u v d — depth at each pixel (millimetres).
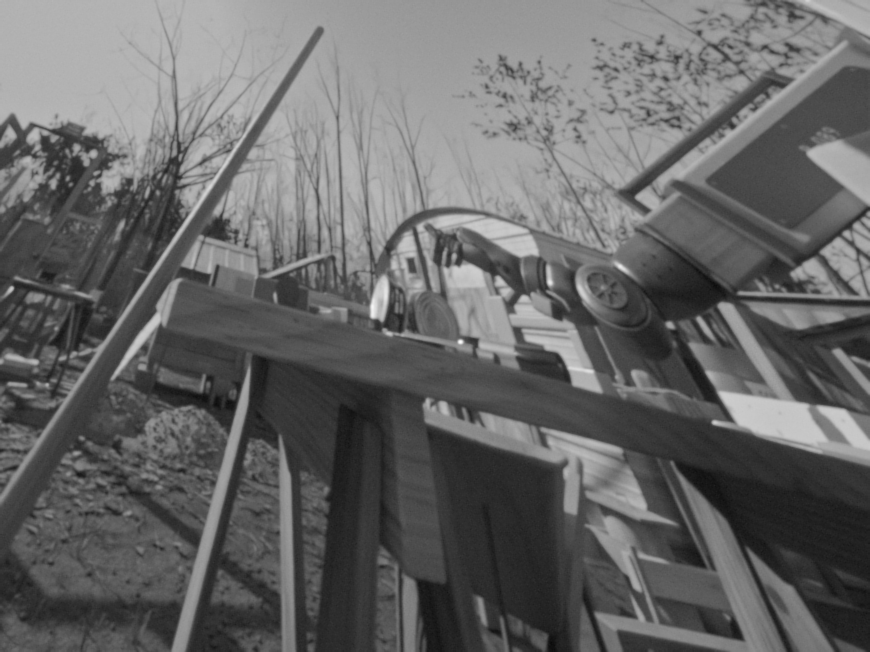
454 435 787
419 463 258
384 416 282
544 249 3957
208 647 947
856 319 2465
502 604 644
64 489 1447
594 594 1638
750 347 1480
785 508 554
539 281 404
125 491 1553
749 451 315
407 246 6072
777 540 552
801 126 353
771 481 302
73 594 997
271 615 1104
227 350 3597
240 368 3529
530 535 727
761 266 312
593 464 2889
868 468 338
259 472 2041
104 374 310
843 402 3165
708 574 1453
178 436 2133
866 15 301
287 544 440
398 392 286
